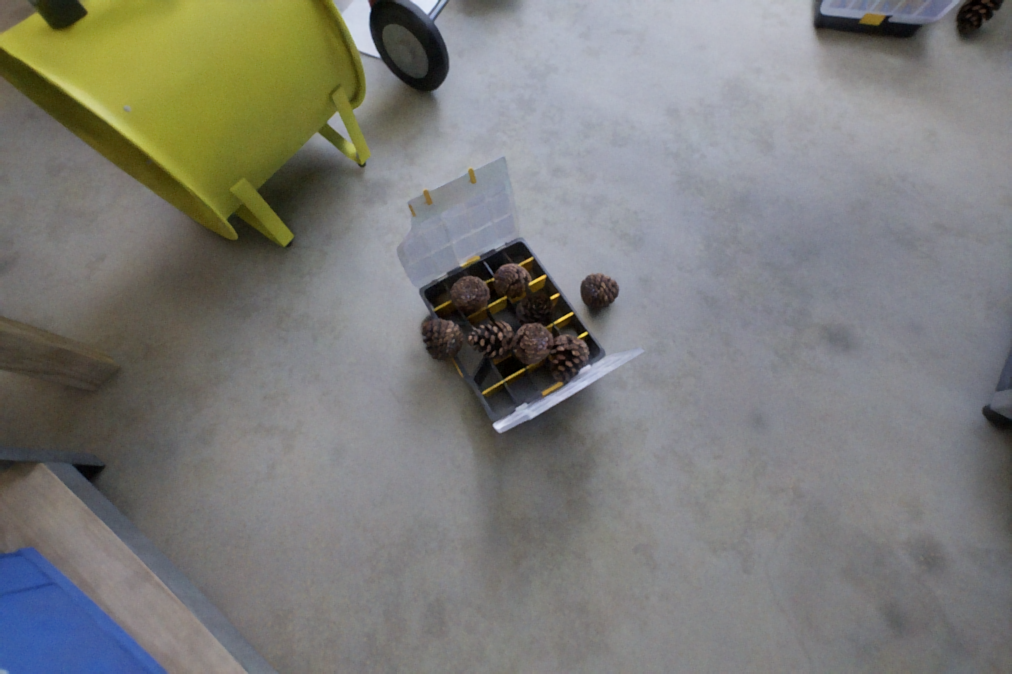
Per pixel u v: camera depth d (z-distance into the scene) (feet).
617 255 2.964
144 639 1.915
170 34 2.063
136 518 2.403
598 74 3.618
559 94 3.545
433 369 2.682
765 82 3.526
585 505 2.369
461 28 3.865
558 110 3.481
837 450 2.455
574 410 2.566
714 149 3.290
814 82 3.507
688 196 3.135
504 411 2.404
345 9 3.982
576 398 2.593
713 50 3.679
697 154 3.276
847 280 2.850
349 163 3.321
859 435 2.484
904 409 2.534
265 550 2.324
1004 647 2.129
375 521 2.362
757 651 2.120
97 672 1.678
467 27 3.868
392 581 2.254
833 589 2.210
